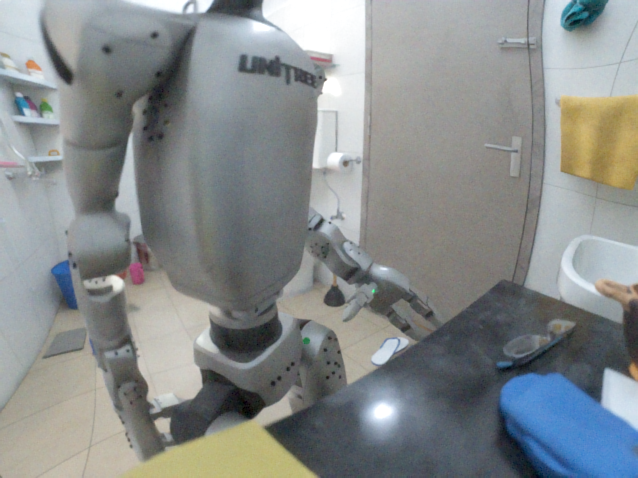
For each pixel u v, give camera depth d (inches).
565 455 4.79
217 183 9.13
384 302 21.40
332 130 69.35
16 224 46.20
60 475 27.28
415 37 48.23
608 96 27.26
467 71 42.78
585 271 27.37
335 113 68.63
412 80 51.57
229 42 7.97
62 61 6.42
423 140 52.95
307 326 19.47
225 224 9.75
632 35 25.04
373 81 58.58
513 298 14.08
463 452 6.12
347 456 6.40
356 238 72.32
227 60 8.04
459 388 8.67
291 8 74.87
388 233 63.70
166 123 8.31
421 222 56.83
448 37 43.18
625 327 7.53
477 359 9.98
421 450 6.44
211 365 13.18
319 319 69.26
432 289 57.36
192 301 73.13
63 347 45.81
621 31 25.51
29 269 47.68
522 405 6.43
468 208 48.76
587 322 11.01
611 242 25.62
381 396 8.61
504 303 13.68
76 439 30.62
